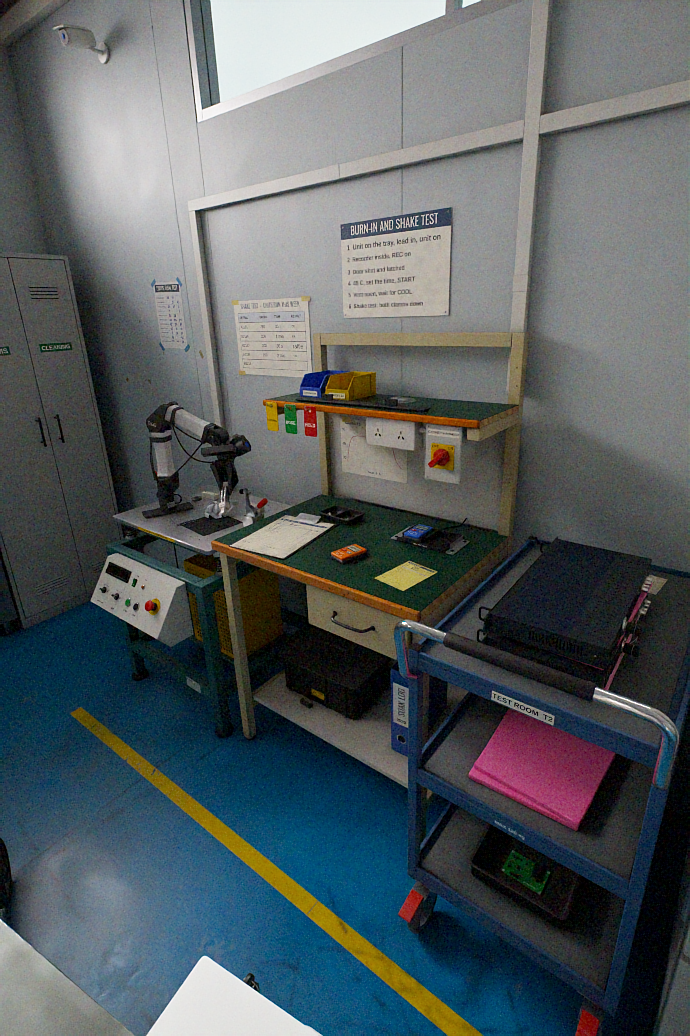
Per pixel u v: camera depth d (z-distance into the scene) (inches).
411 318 69.34
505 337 59.88
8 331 99.46
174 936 55.75
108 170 97.74
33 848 65.61
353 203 69.49
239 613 73.61
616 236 52.98
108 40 87.83
